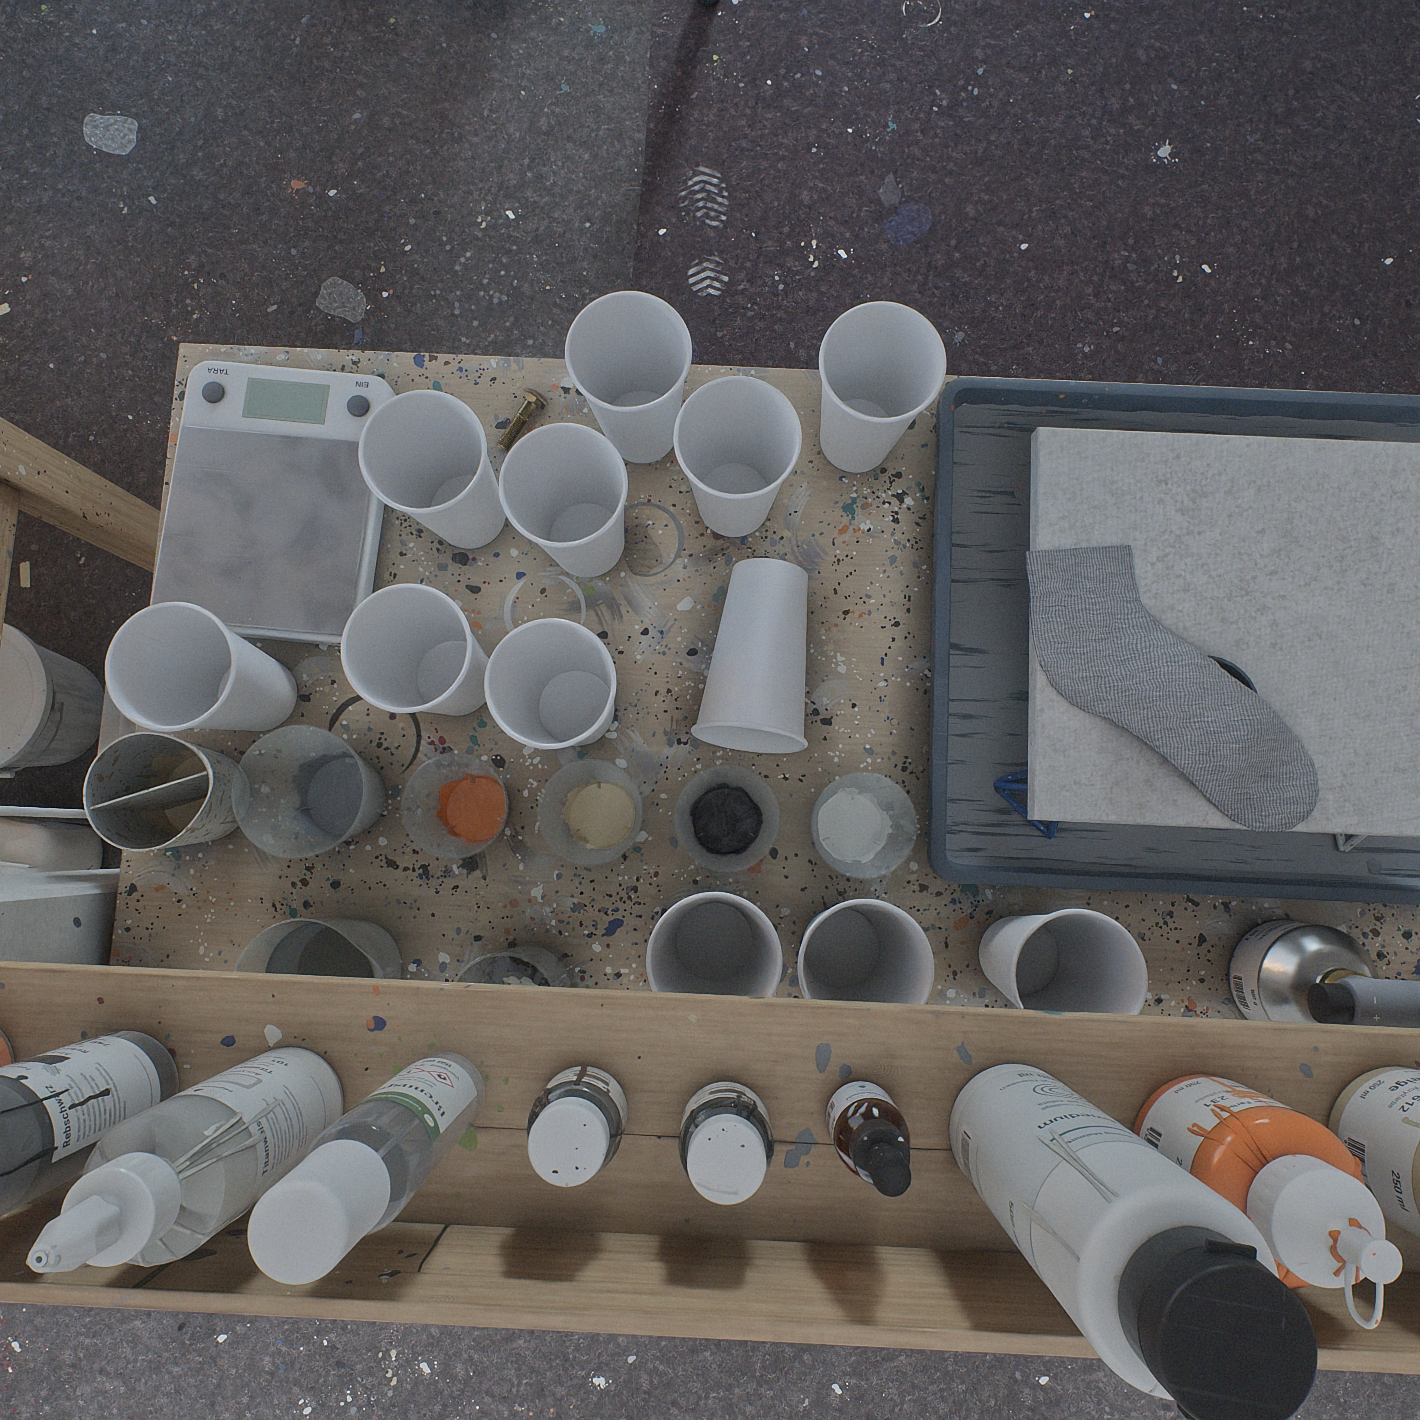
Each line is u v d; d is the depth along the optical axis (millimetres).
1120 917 797
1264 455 764
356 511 805
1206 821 732
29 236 1779
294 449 811
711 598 828
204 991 490
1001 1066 478
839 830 804
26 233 1780
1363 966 726
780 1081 484
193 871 804
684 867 803
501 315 1758
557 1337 1562
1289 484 761
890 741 814
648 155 1792
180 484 808
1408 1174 420
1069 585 750
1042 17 1820
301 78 1813
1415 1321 422
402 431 739
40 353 1753
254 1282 408
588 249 1772
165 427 1737
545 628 698
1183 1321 274
